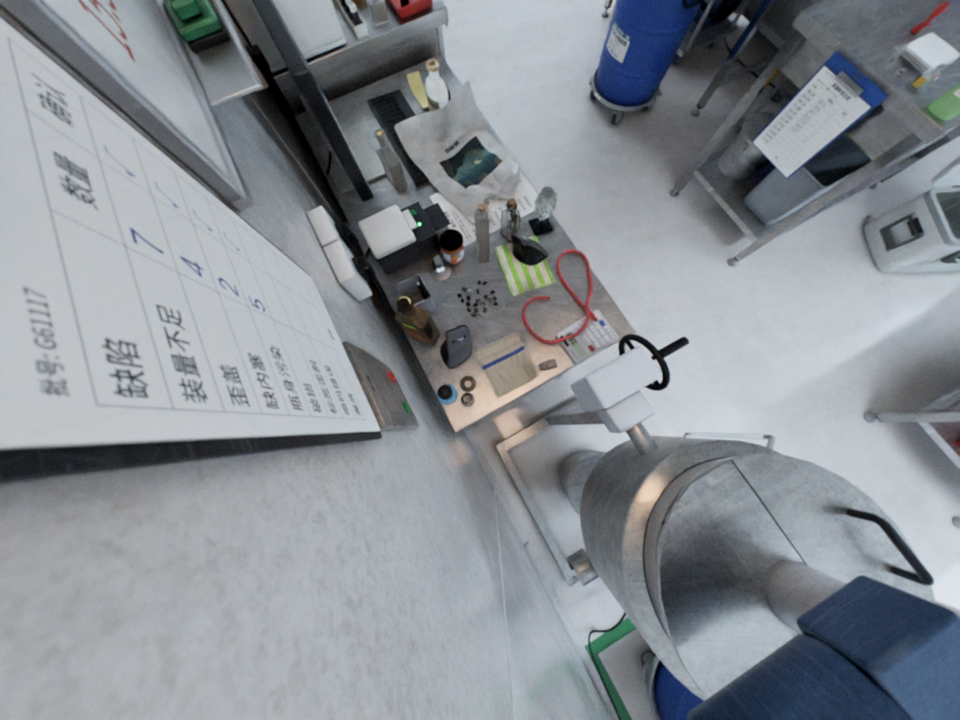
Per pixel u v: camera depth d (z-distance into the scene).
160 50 0.296
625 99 1.757
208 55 0.349
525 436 1.441
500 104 1.977
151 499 0.109
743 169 1.507
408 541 0.288
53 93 0.142
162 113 0.223
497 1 2.197
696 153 1.855
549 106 1.964
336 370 0.294
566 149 1.883
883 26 0.993
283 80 0.948
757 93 1.240
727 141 1.871
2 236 0.095
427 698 0.198
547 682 0.524
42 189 0.114
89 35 0.198
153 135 0.224
